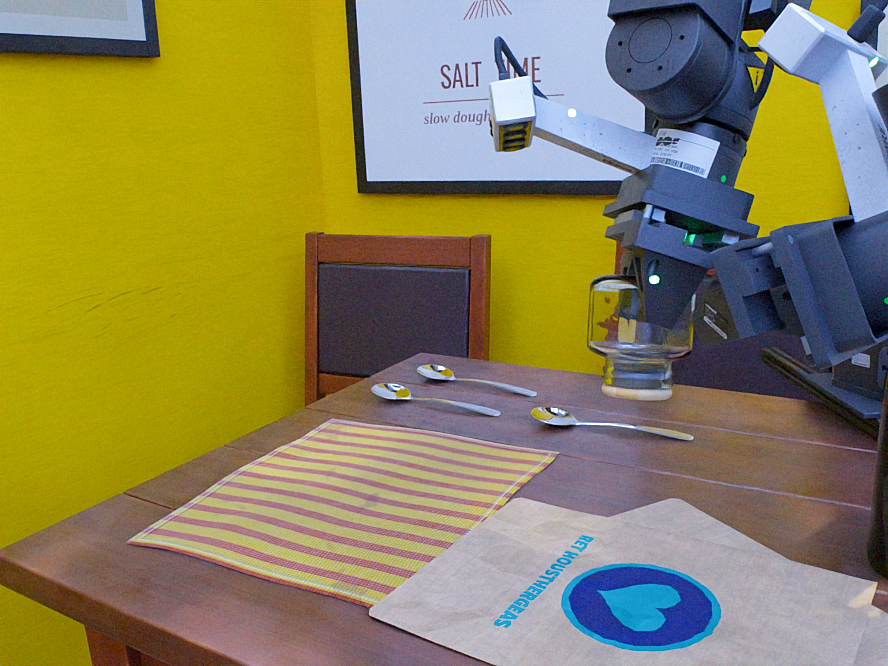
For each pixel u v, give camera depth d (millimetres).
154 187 1520
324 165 1916
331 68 1841
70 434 1415
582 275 1640
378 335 1692
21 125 1285
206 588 617
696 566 612
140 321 1522
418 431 915
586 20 1493
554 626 547
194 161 1596
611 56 456
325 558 653
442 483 781
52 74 1321
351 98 1803
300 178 1863
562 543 656
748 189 1434
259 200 1758
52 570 650
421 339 1650
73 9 1318
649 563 620
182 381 1622
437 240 1614
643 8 437
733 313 394
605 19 1474
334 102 1859
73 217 1382
